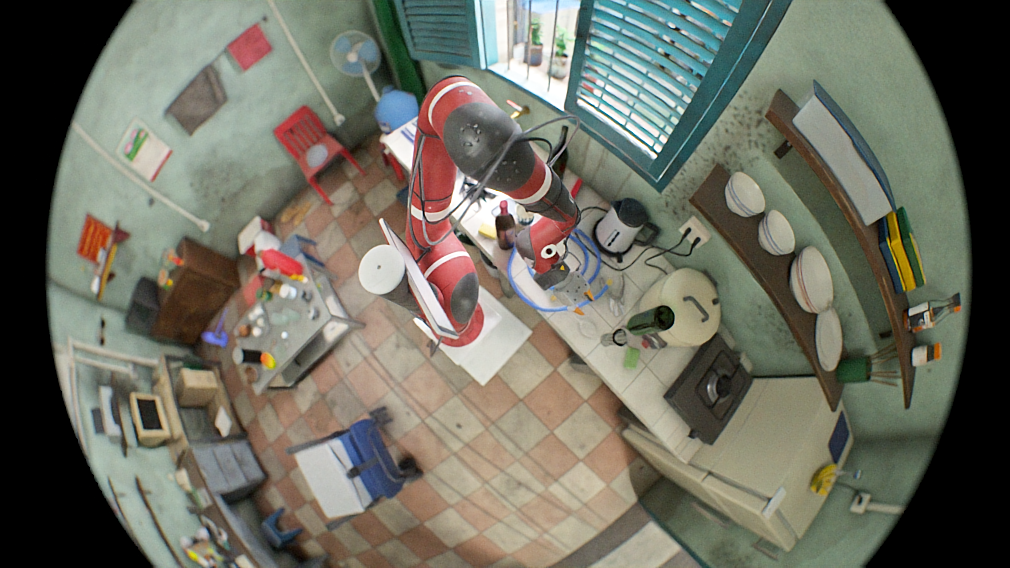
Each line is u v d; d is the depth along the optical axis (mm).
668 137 646
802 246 444
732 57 328
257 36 776
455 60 1011
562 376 1631
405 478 1220
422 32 907
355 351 1687
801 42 166
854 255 290
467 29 828
